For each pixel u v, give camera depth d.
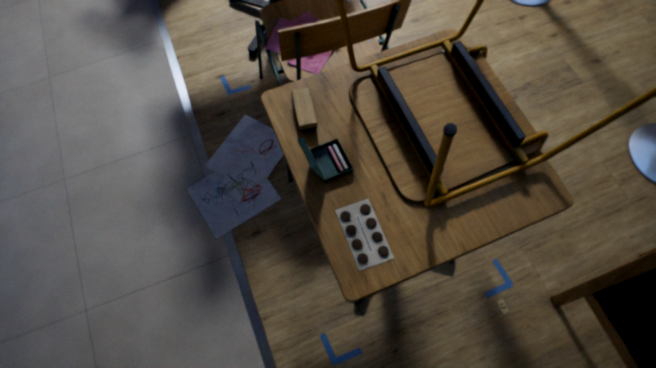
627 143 1.953
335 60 1.607
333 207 1.064
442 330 1.640
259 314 1.678
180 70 2.172
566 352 1.597
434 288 1.706
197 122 2.043
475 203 1.061
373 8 1.250
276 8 1.720
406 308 1.677
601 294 1.457
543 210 1.050
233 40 2.244
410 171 1.088
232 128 2.025
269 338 1.641
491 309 1.668
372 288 0.982
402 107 1.091
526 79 2.109
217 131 2.020
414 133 1.062
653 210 1.819
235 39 2.247
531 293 1.689
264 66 2.170
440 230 1.035
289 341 1.636
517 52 2.178
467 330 1.638
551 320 1.646
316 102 1.191
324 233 1.038
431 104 1.169
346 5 1.719
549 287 1.697
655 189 1.858
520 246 1.768
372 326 1.652
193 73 2.162
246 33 2.262
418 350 1.613
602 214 1.816
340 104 1.187
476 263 1.743
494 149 1.109
